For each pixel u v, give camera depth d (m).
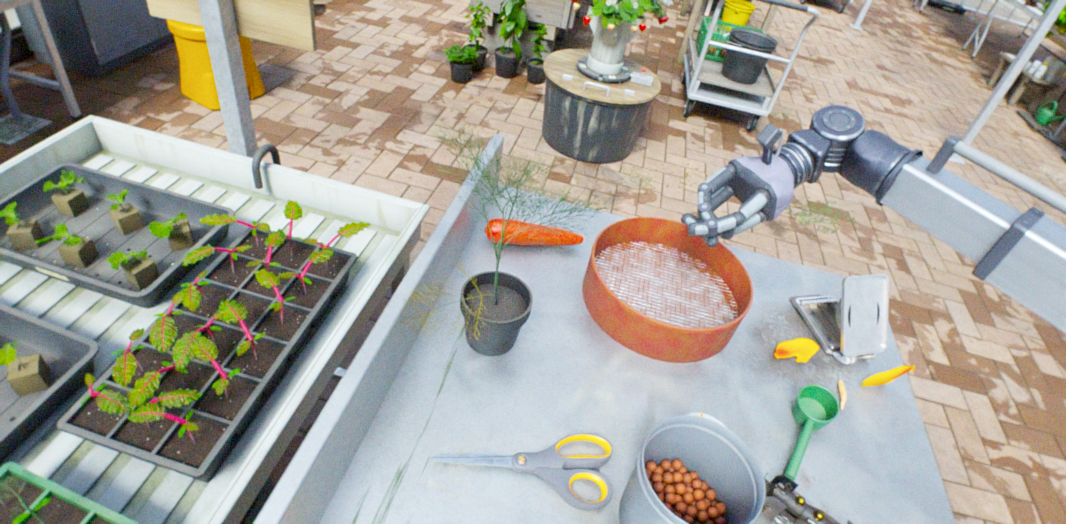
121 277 0.884
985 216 0.603
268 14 0.942
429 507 0.559
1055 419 1.936
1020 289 0.587
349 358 1.697
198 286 0.833
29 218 0.947
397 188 2.387
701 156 3.027
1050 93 5.340
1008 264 0.591
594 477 0.599
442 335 0.730
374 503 0.553
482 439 0.626
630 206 2.553
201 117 2.583
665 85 3.710
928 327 2.226
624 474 0.619
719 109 3.553
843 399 0.741
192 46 2.449
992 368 2.096
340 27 3.634
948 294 2.420
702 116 3.425
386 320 0.606
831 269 2.424
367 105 2.893
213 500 0.653
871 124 3.800
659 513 0.486
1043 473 1.741
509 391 0.681
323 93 2.922
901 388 0.780
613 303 0.743
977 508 1.610
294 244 0.940
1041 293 0.571
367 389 0.571
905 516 0.626
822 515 0.562
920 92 4.537
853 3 6.804
